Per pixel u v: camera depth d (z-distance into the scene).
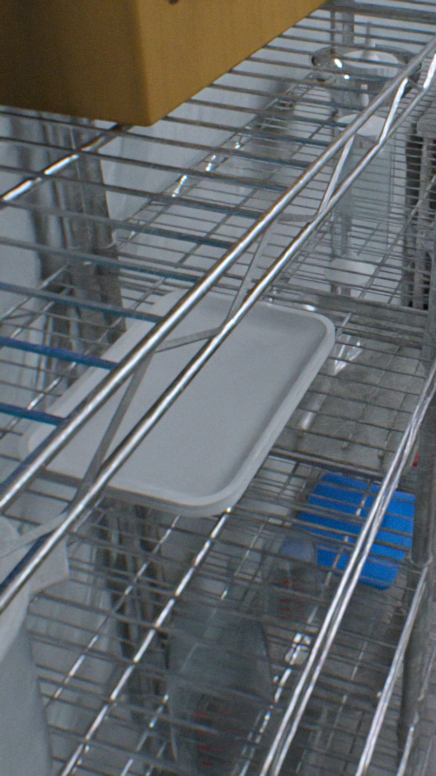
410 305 3.030
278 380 0.795
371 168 2.216
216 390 0.777
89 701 1.263
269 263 1.642
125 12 0.392
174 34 0.431
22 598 0.414
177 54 0.438
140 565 1.239
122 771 0.839
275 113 0.453
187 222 1.287
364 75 0.516
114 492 0.652
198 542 1.553
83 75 0.413
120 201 1.099
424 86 0.588
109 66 0.407
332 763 1.759
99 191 0.968
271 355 0.827
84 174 0.952
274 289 1.596
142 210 1.155
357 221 2.179
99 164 0.957
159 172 1.180
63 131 0.886
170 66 0.432
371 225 2.319
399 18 0.633
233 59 0.503
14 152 0.888
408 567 1.084
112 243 1.010
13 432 0.733
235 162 1.412
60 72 0.415
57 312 1.011
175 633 0.578
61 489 1.088
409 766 1.318
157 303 0.862
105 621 0.980
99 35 0.400
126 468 0.688
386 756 1.778
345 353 1.438
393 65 0.537
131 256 0.994
